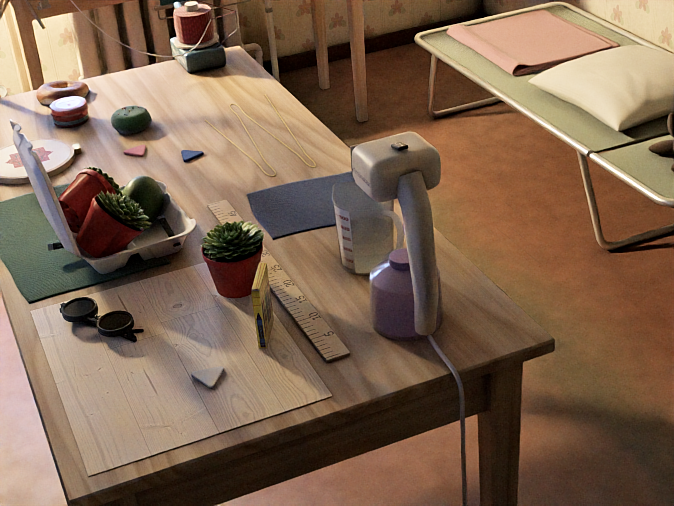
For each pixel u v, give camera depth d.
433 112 3.935
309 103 4.157
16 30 3.368
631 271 3.022
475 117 3.941
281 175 1.953
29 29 3.356
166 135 2.134
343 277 1.653
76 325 1.595
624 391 2.591
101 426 1.396
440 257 1.681
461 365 1.449
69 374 1.495
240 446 1.349
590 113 3.147
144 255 1.721
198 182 1.954
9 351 2.917
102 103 2.293
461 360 1.459
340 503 2.347
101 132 2.169
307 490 2.388
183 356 1.511
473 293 1.591
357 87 3.910
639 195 3.376
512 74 3.456
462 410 1.442
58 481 2.471
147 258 1.734
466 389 1.523
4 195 1.967
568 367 2.684
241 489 1.442
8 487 2.467
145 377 1.477
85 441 1.373
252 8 4.277
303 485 2.402
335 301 1.600
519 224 3.281
